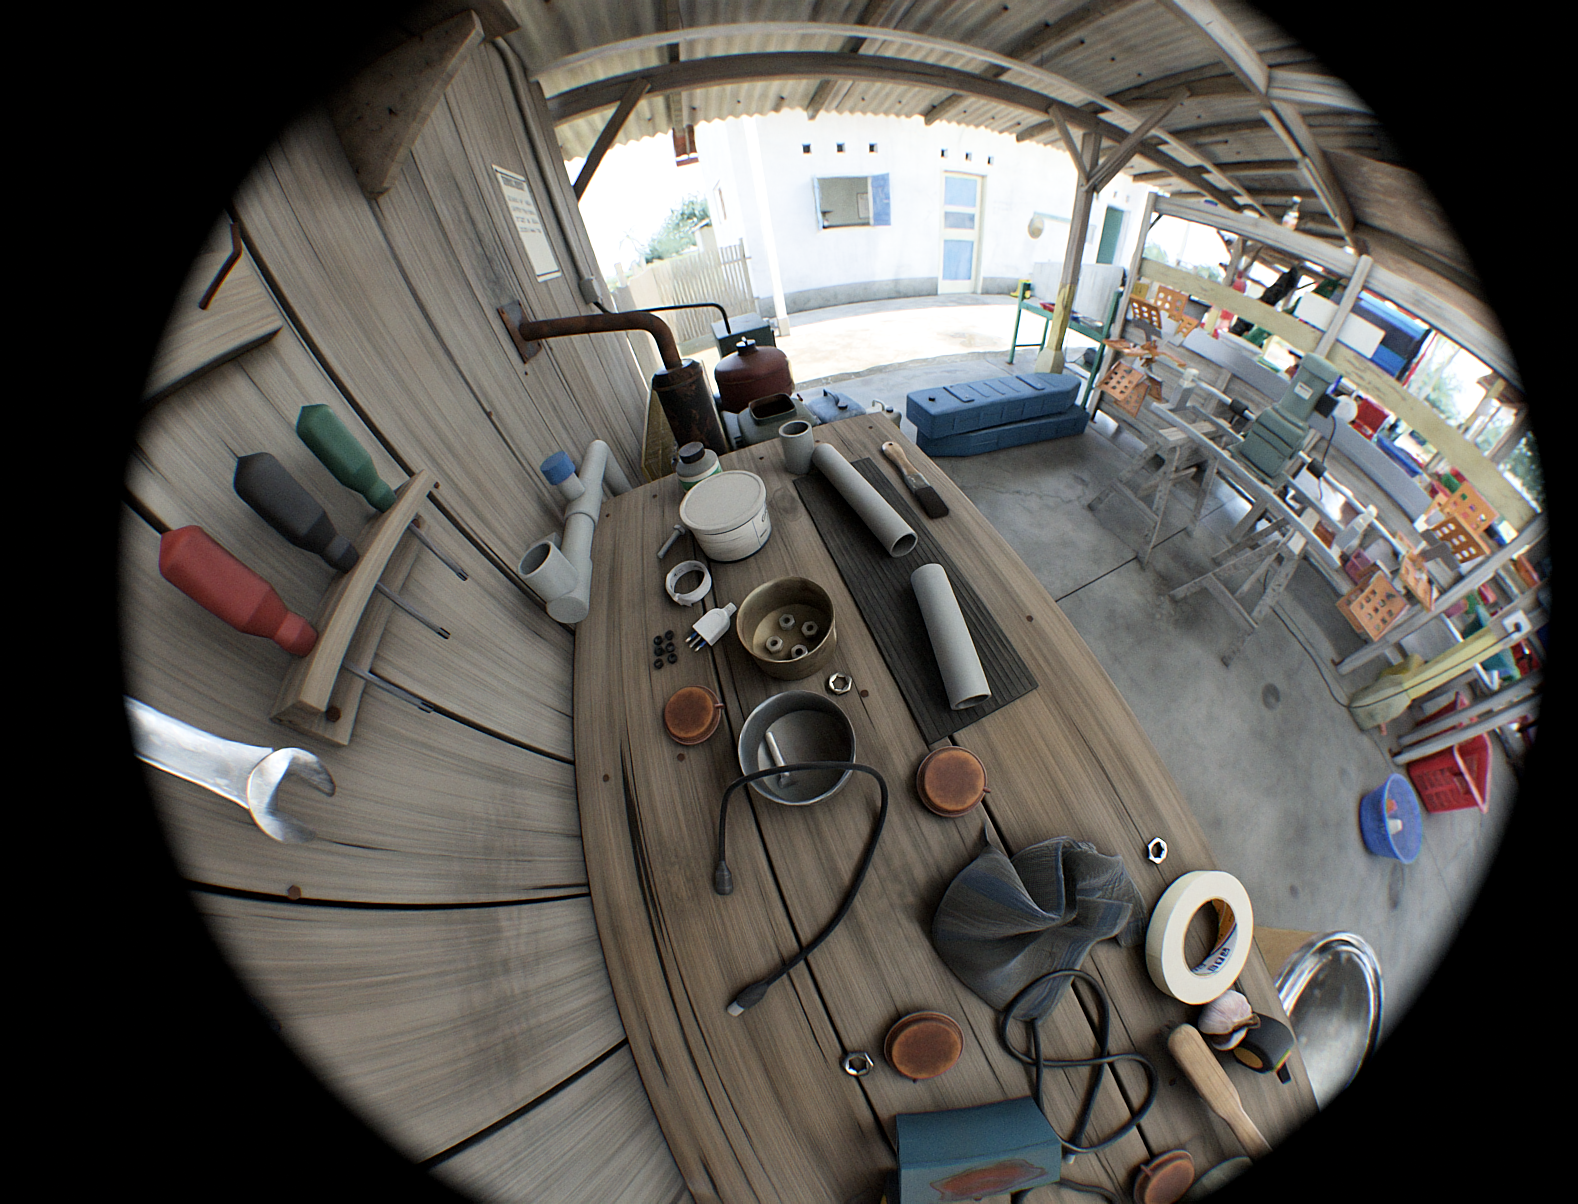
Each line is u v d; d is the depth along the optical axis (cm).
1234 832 70.4
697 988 20.7
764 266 376.3
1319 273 140.2
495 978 11.6
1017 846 26.6
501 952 13.5
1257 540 110.8
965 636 35.9
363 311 13.2
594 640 44.5
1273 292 180.2
